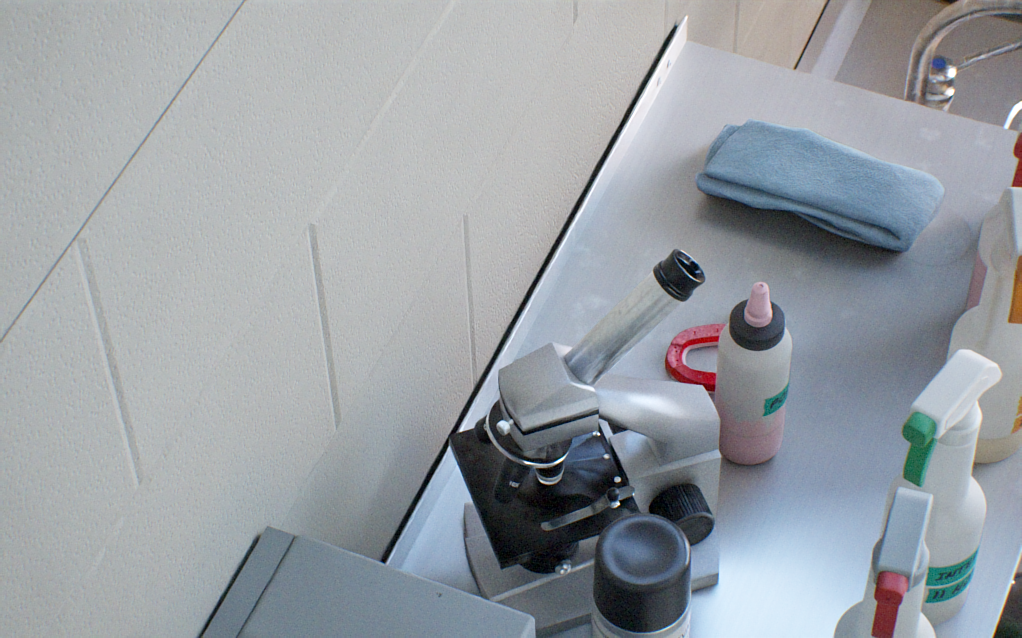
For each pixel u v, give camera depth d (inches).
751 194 76.14
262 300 53.30
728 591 67.88
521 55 65.83
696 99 80.29
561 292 75.07
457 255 65.91
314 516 61.10
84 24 41.46
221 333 51.61
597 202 77.25
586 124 74.38
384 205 58.92
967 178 77.69
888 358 73.06
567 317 74.42
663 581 58.52
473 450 65.93
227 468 54.28
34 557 46.10
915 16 110.73
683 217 76.94
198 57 46.22
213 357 51.59
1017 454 70.65
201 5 45.65
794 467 70.56
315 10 51.15
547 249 74.46
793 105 79.99
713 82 80.77
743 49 92.53
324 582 56.28
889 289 74.80
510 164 67.99
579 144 74.31
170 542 52.39
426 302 64.55
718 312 74.39
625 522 59.65
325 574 56.42
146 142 45.36
